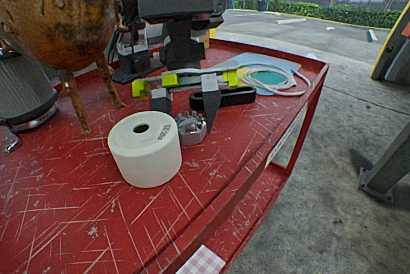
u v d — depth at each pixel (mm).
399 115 1651
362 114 1673
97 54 269
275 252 768
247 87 389
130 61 496
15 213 186
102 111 378
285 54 627
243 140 293
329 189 1018
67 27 192
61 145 292
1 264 146
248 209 758
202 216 168
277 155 1275
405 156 777
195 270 568
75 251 157
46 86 333
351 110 1735
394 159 818
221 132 311
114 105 396
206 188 225
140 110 374
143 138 204
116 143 203
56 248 158
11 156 269
